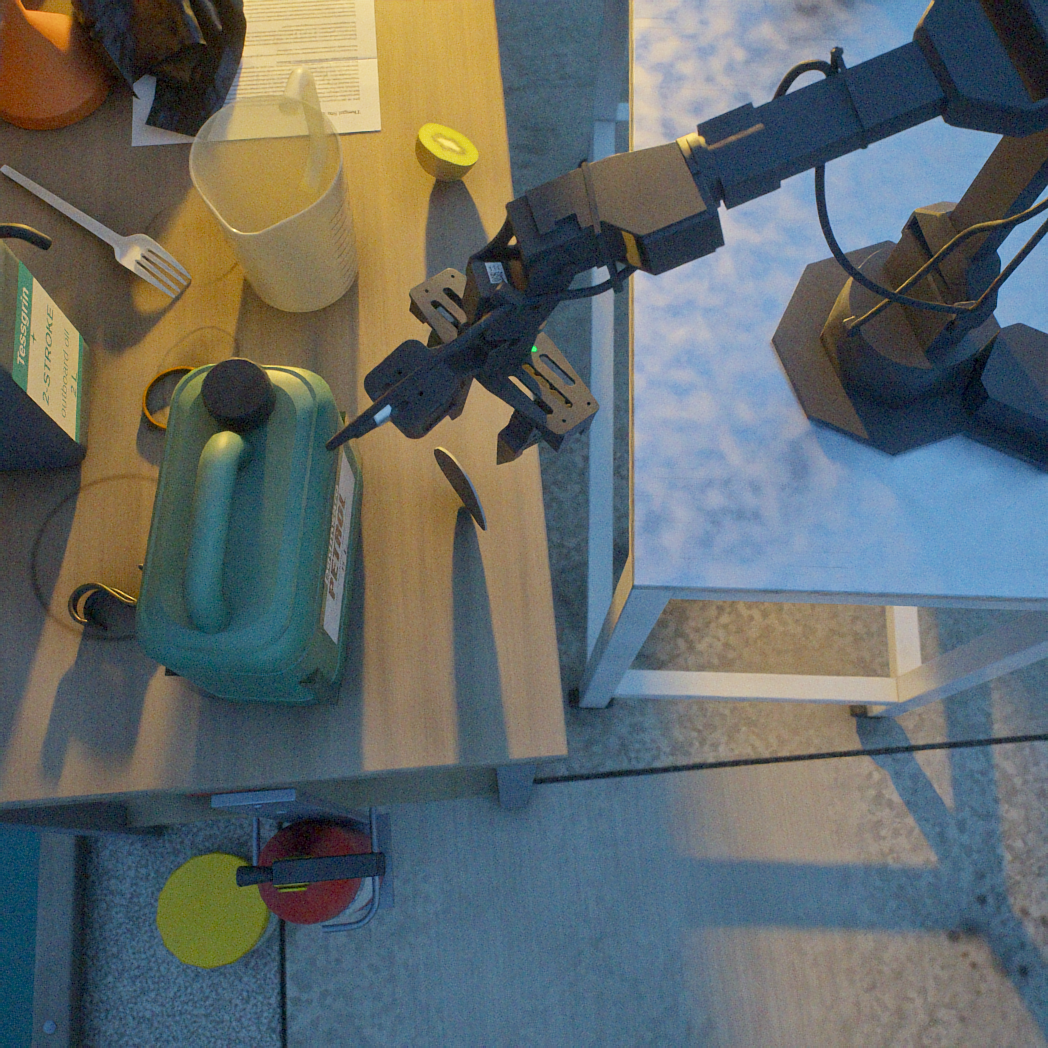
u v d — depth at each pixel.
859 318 0.943
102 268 1.011
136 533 0.934
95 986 1.617
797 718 1.746
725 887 1.666
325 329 0.994
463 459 0.957
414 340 0.679
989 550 0.966
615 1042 1.599
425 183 1.042
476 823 1.692
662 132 1.097
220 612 0.686
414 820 1.693
